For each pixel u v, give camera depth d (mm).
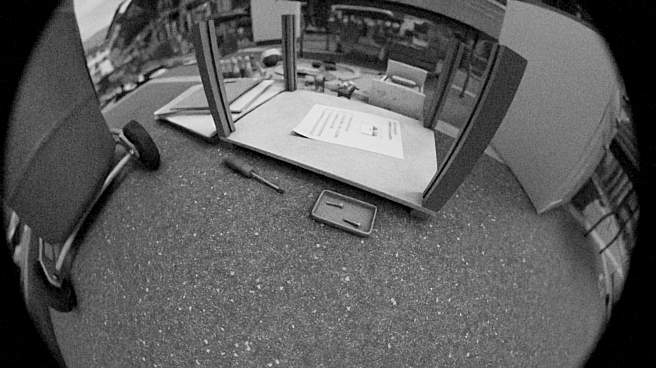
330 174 390
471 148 210
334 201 390
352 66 1208
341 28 4319
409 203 346
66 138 122
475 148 206
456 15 629
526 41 245
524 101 381
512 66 105
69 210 149
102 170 278
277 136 469
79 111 153
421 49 2205
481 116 173
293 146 442
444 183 275
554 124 255
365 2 1280
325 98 645
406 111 616
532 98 334
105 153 292
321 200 388
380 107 660
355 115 561
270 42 2268
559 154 253
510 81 119
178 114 579
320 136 472
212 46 289
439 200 304
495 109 155
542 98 283
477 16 543
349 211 375
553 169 289
